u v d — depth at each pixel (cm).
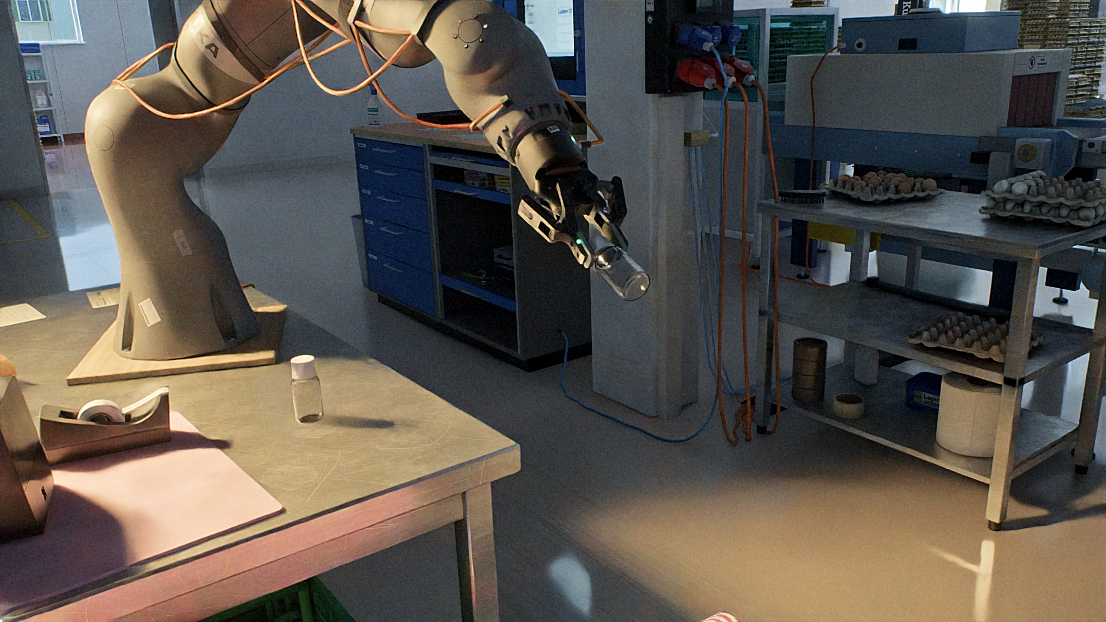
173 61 138.5
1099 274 257.5
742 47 751.4
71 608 83.6
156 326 143.8
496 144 105.6
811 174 478.4
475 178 390.1
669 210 299.9
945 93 410.1
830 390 305.3
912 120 426.1
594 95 312.5
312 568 102.8
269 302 180.1
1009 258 289.0
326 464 108.8
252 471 107.6
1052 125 425.6
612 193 103.7
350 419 121.7
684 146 303.7
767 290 292.0
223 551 91.5
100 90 1553.0
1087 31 1176.9
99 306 181.3
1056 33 1150.9
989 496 242.4
